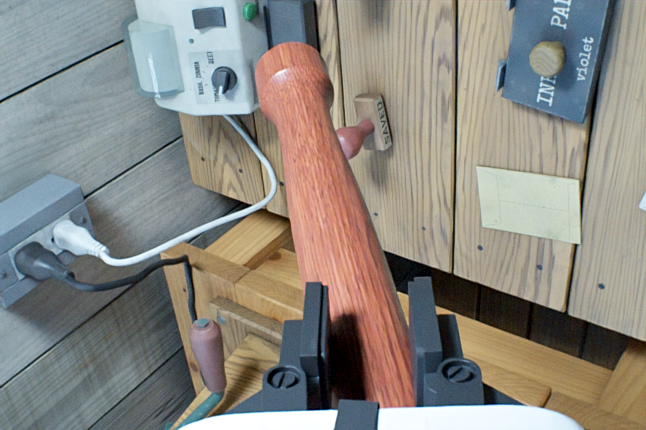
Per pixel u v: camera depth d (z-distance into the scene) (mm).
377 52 638
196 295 878
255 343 793
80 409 871
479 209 658
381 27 622
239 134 798
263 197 829
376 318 254
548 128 577
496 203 641
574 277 633
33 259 666
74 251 698
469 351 766
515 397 651
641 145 537
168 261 744
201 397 735
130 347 915
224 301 833
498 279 685
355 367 241
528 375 731
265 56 390
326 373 217
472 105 608
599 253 606
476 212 662
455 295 1501
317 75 374
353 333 250
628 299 610
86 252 694
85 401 874
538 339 1427
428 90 626
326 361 219
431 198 684
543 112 572
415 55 616
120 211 841
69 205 716
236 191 850
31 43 686
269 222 952
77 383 856
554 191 599
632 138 538
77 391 859
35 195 710
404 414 171
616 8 497
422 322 221
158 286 927
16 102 691
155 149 859
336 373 245
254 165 809
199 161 863
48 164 742
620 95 527
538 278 657
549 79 537
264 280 819
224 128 808
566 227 609
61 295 802
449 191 668
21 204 699
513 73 552
